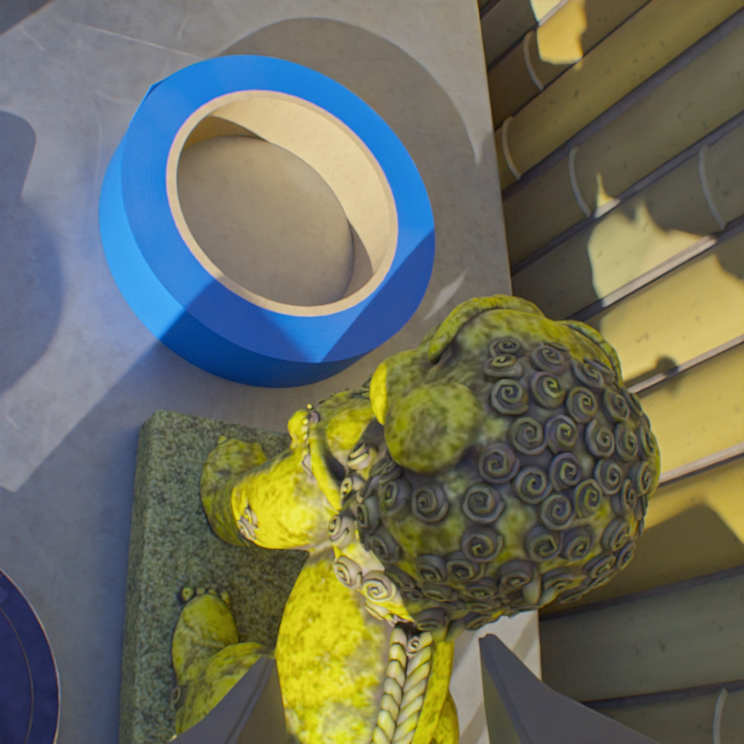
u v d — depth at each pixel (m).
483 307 0.195
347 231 0.362
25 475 0.277
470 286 0.382
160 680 0.258
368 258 0.348
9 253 0.295
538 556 0.175
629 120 0.465
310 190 0.360
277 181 0.354
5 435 0.277
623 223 0.458
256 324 0.301
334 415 0.232
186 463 0.283
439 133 0.402
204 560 0.276
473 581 0.182
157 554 0.270
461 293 0.379
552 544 0.174
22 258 0.297
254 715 0.135
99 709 0.264
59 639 0.266
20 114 0.312
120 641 0.274
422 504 0.177
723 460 0.396
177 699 0.245
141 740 0.249
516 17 0.565
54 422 0.286
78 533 0.279
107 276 0.310
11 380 0.283
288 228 0.350
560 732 0.113
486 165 0.409
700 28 0.431
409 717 0.218
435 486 0.177
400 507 0.180
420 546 0.181
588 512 0.176
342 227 0.361
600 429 0.179
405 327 0.361
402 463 0.181
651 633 0.404
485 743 0.321
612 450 0.180
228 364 0.309
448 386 0.179
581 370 0.186
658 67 0.458
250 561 0.283
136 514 0.281
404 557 0.186
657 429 0.423
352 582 0.203
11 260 0.295
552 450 0.175
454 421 0.175
